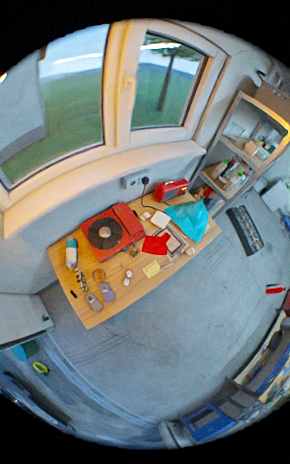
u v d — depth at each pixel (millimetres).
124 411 598
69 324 1161
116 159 523
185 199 1043
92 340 1138
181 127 603
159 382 974
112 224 769
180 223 900
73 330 1140
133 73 197
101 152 486
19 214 347
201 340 1307
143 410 650
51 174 407
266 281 1803
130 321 1324
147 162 542
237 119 665
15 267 583
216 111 523
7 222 322
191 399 797
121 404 686
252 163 651
